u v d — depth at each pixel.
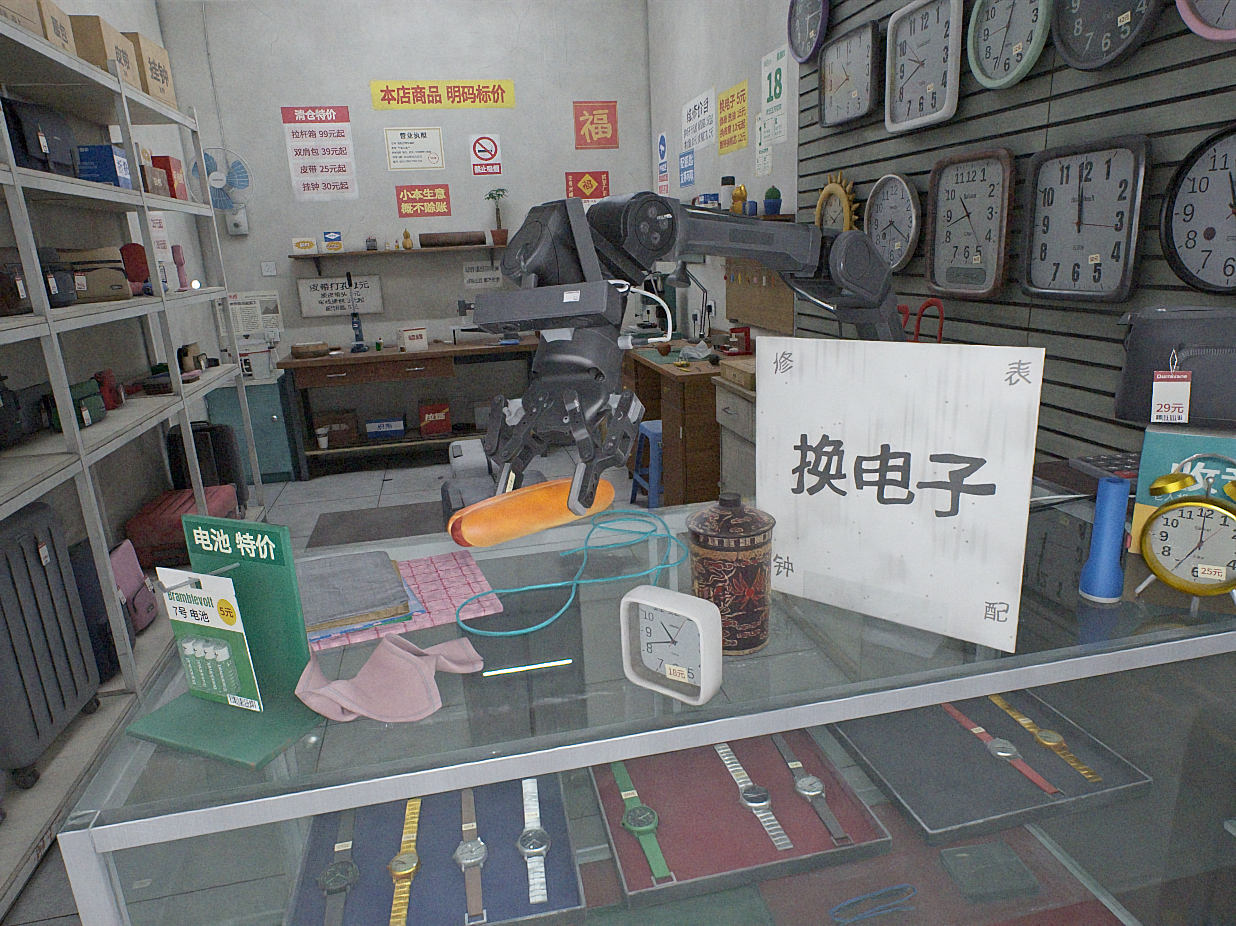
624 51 5.240
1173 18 1.546
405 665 0.735
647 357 3.937
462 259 5.359
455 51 5.027
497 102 5.155
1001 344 2.122
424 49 4.987
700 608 0.661
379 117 5.031
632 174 5.453
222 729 0.668
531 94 5.186
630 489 4.526
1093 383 1.831
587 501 0.621
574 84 5.226
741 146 3.878
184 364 3.665
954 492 0.728
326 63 4.892
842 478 0.797
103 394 2.843
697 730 0.668
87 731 2.240
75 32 2.814
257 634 0.699
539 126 5.247
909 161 2.442
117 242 3.704
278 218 5.057
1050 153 1.816
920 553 0.763
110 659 2.497
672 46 4.769
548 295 0.629
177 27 4.681
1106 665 0.748
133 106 3.231
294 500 4.627
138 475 3.663
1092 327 1.817
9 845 1.809
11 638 1.938
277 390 4.834
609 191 5.450
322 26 4.837
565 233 0.666
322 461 5.479
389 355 4.890
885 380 0.744
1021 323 2.040
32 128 2.470
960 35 2.107
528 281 0.655
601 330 0.671
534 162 5.298
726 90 3.993
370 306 5.295
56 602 2.139
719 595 0.743
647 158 5.447
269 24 4.776
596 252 0.698
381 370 4.915
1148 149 1.586
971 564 0.734
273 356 5.262
